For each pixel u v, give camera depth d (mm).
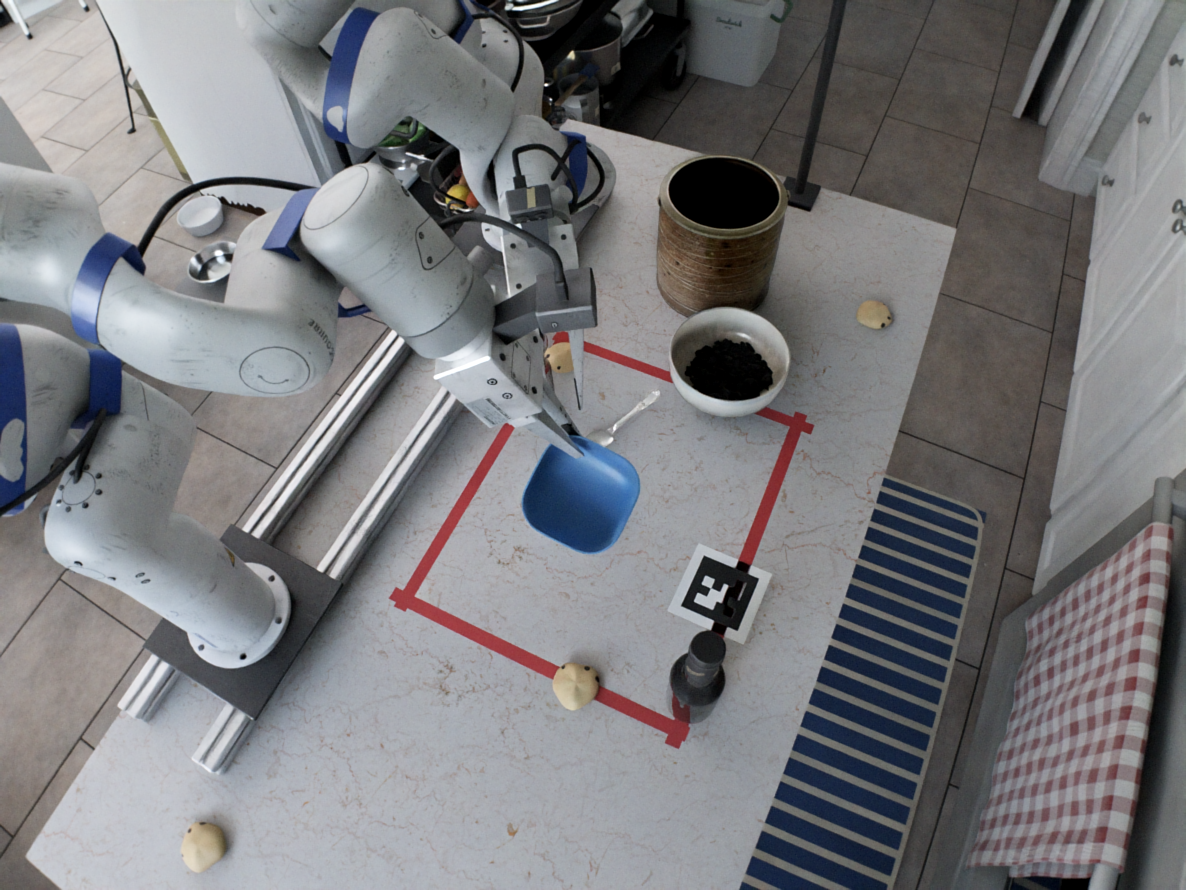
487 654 845
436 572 900
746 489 938
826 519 912
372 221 449
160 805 767
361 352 2004
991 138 2371
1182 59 1557
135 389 615
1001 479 1715
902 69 2591
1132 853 712
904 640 1527
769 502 927
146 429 616
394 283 482
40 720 1515
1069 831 754
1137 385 1283
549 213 713
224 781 780
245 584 767
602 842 738
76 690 1549
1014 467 1730
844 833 1343
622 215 1205
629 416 997
